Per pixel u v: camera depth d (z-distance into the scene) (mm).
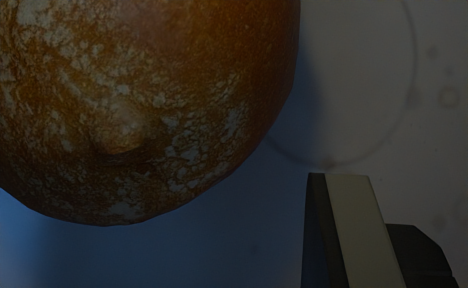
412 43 306
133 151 222
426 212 306
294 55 251
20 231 269
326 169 296
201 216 284
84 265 274
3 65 221
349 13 299
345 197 98
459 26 311
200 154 234
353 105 299
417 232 101
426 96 307
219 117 230
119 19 213
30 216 270
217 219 286
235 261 287
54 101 217
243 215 288
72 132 219
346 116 298
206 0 221
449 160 309
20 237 269
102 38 214
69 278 273
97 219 241
